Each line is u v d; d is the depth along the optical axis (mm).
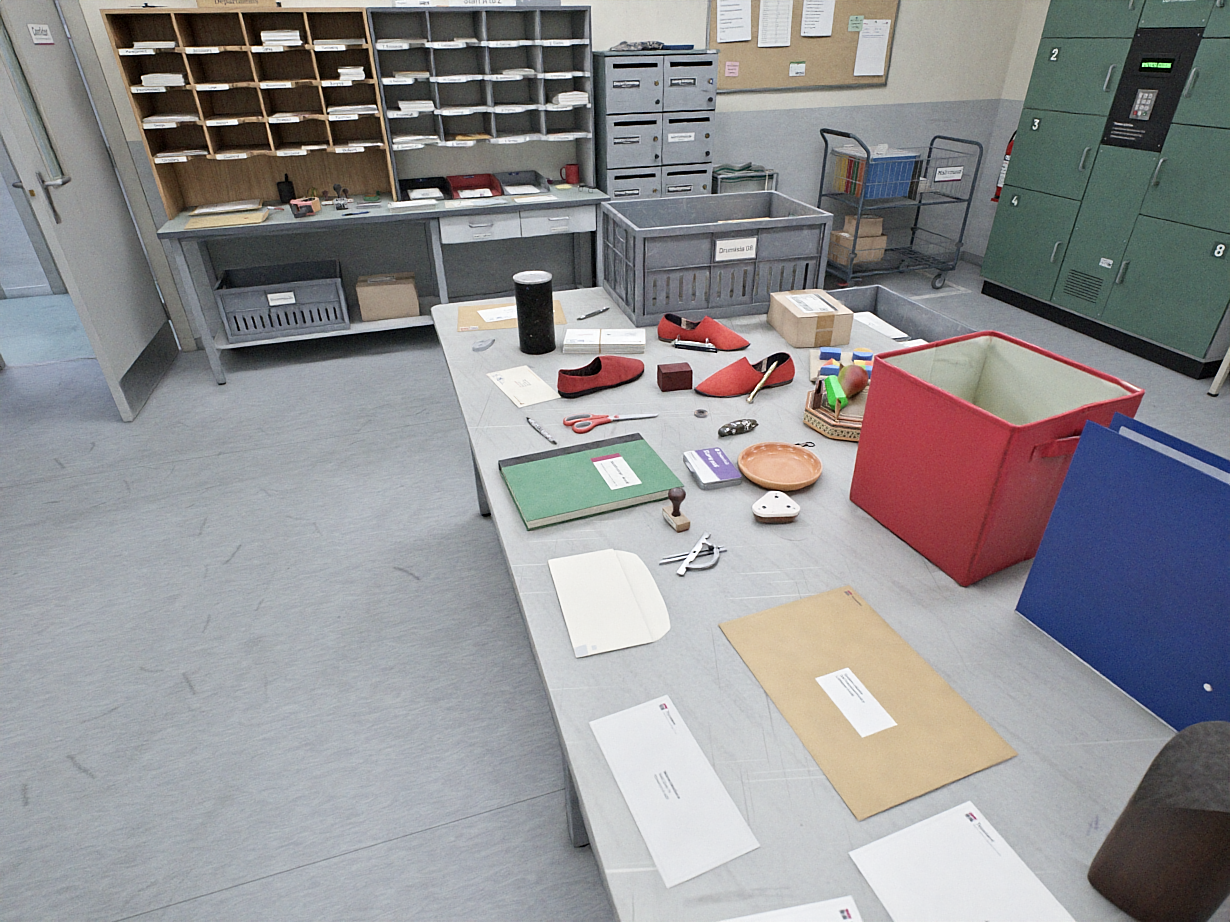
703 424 1559
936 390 1046
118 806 1646
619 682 942
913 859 733
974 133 4925
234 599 2250
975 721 878
